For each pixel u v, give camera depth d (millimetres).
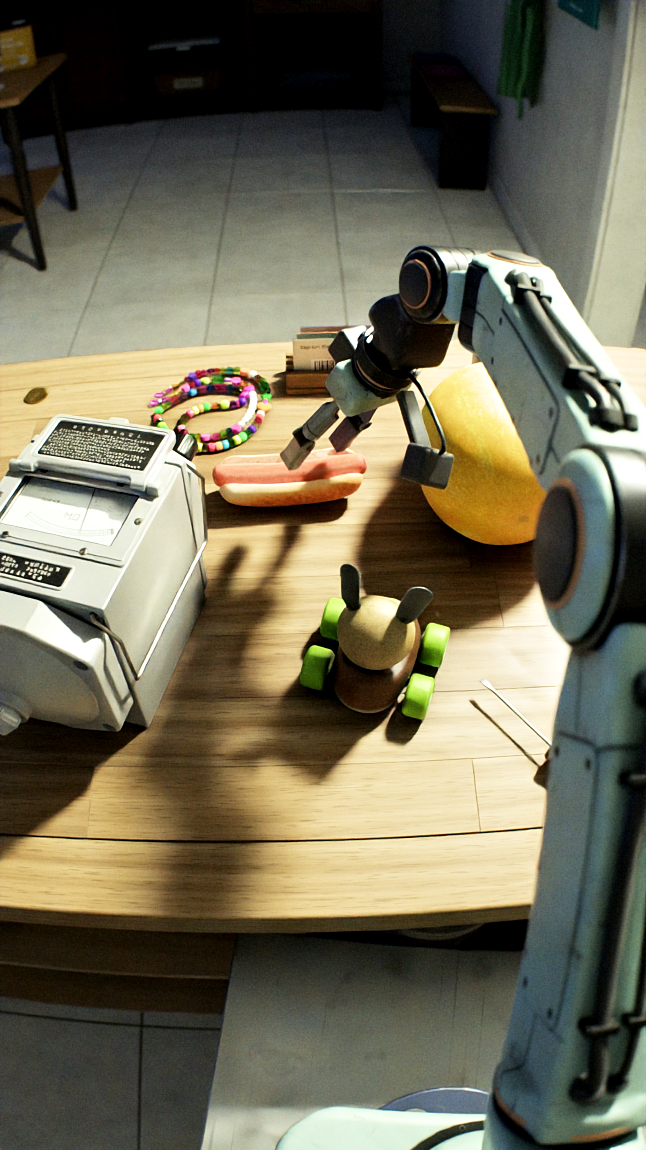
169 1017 1245
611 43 1599
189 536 565
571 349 318
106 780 539
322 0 3293
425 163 3322
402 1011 581
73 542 482
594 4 1498
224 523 681
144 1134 1108
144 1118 1127
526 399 326
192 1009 1157
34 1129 1102
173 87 3760
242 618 620
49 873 497
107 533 501
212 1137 518
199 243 2840
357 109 3876
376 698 542
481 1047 557
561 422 286
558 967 234
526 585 630
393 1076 547
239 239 2844
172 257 2780
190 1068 1187
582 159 2010
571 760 249
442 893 483
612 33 1573
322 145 3487
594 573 225
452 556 651
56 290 2686
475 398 570
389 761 543
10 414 789
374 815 519
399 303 469
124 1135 1106
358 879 492
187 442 565
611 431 264
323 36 3752
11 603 462
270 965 609
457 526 609
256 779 538
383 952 613
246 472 666
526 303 340
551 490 252
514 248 2775
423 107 3591
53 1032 1221
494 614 614
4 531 491
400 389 537
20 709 476
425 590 492
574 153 2066
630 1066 213
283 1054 562
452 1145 338
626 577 219
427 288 432
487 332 387
